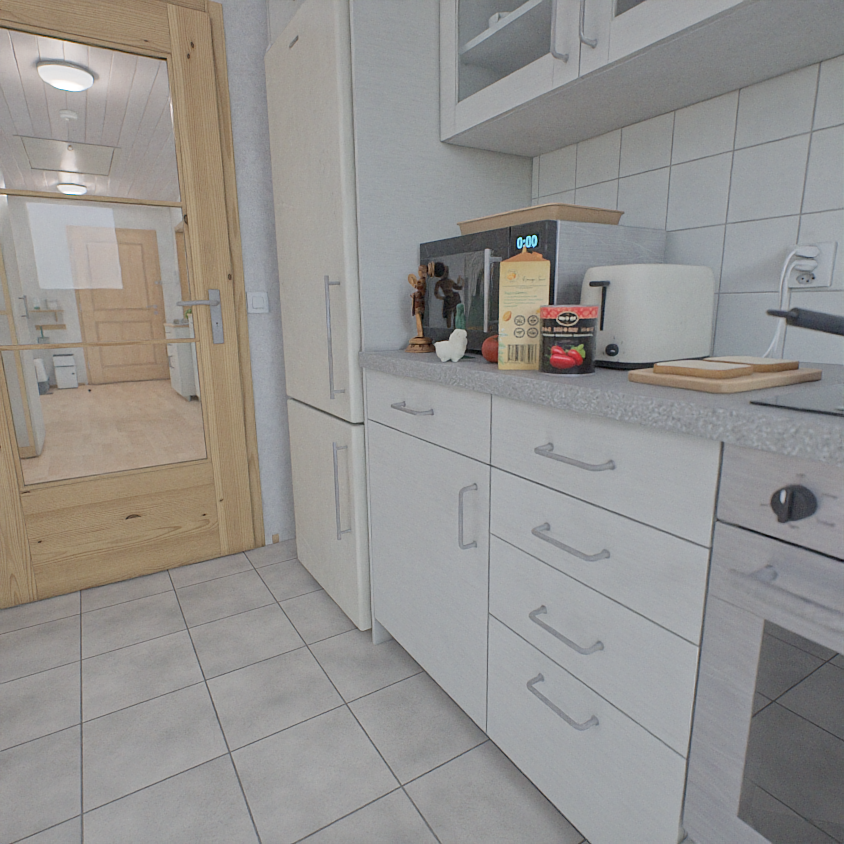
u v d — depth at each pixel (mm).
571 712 962
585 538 882
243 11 2002
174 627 1801
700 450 694
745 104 1143
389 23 1369
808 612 553
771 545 634
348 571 1715
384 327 1511
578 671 934
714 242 1234
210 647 1693
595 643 892
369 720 1387
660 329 986
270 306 2242
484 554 1128
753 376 792
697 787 760
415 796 1171
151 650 1682
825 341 1073
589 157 1495
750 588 600
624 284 975
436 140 1494
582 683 930
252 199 2132
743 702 687
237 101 2044
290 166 1709
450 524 1227
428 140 1481
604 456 828
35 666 1614
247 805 1155
